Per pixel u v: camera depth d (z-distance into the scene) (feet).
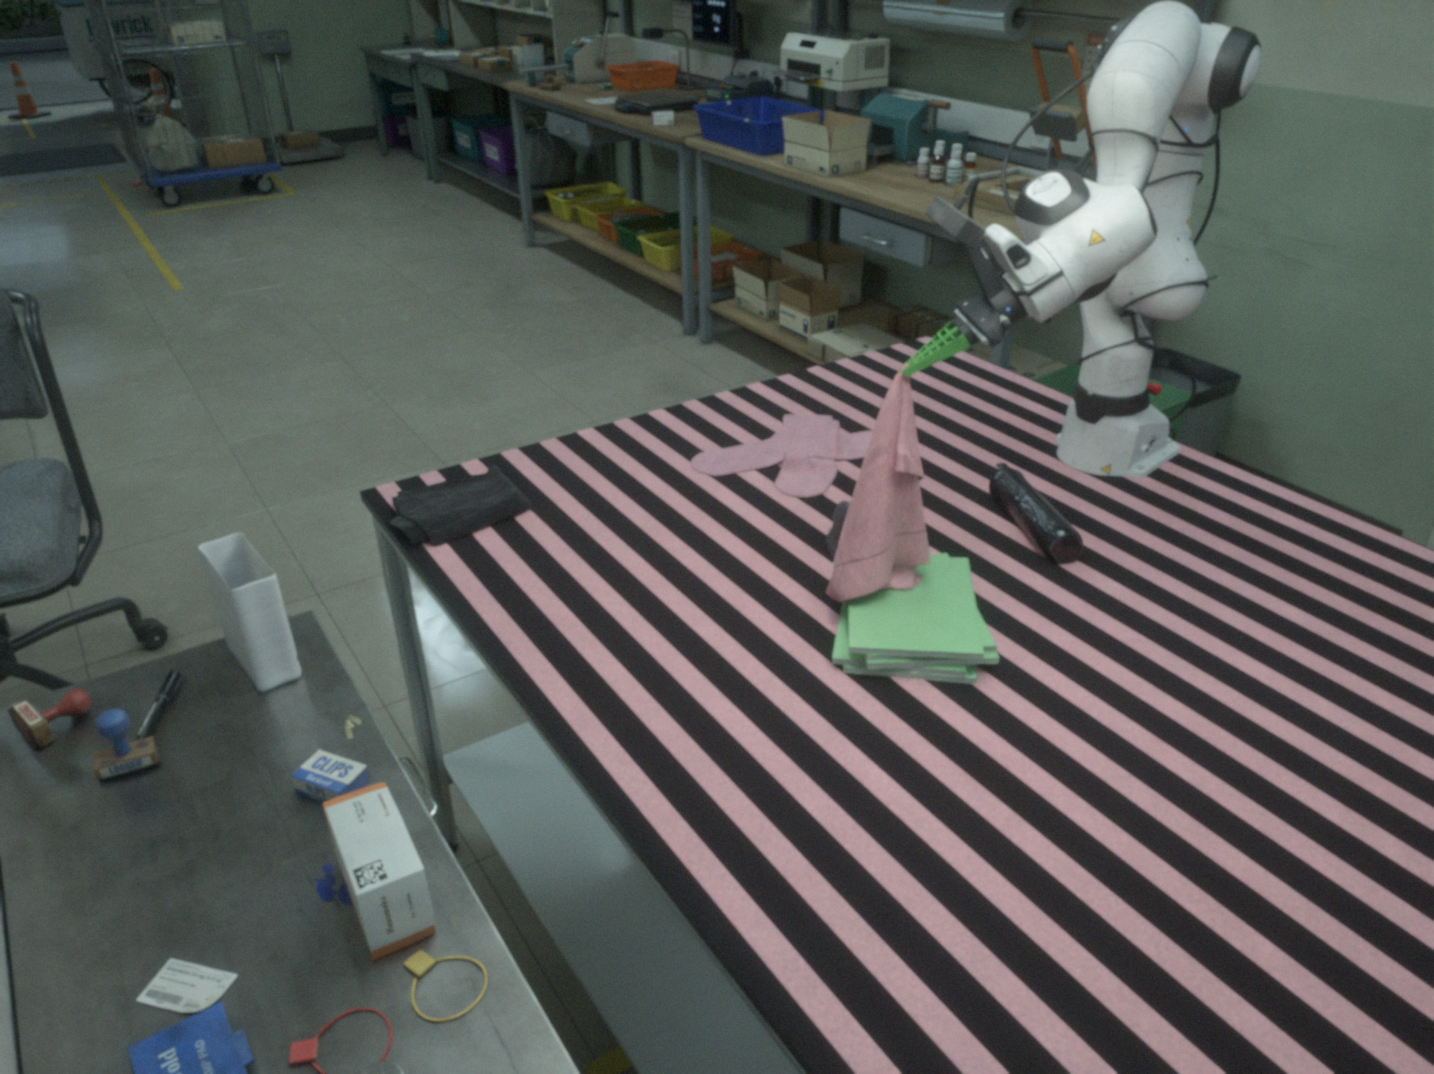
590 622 5.036
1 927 3.391
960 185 11.312
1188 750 4.243
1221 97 5.013
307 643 4.635
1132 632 4.911
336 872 3.552
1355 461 10.593
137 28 31.320
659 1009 5.596
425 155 24.636
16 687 9.164
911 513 4.828
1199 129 5.360
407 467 12.550
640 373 14.872
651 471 6.326
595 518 5.864
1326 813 3.948
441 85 22.450
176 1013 3.113
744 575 5.361
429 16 26.615
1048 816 3.954
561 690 4.613
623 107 16.024
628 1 19.211
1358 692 4.529
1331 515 5.783
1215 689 4.559
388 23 28.226
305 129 28.219
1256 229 10.763
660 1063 5.339
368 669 9.308
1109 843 3.840
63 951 3.301
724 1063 5.335
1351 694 4.519
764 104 14.711
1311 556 5.438
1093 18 11.009
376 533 6.263
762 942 3.501
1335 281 10.258
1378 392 10.217
